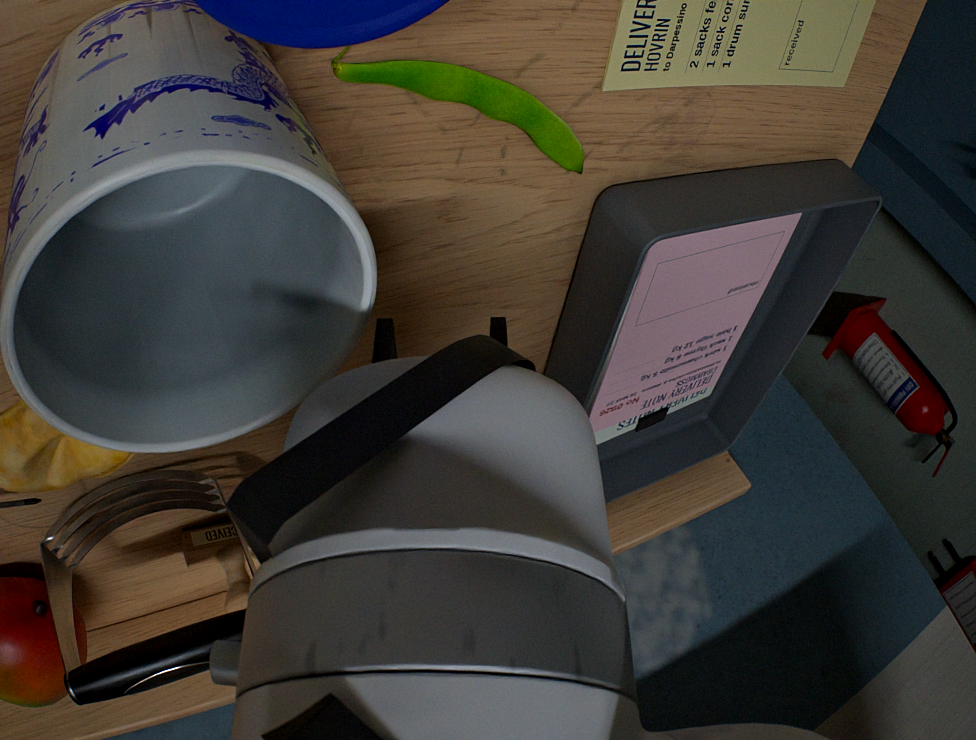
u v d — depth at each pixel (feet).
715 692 1.842
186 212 0.832
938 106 4.495
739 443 2.464
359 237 0.540
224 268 0.773
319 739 0.282
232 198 0.828
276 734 0.299
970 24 3.879
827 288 1.673
